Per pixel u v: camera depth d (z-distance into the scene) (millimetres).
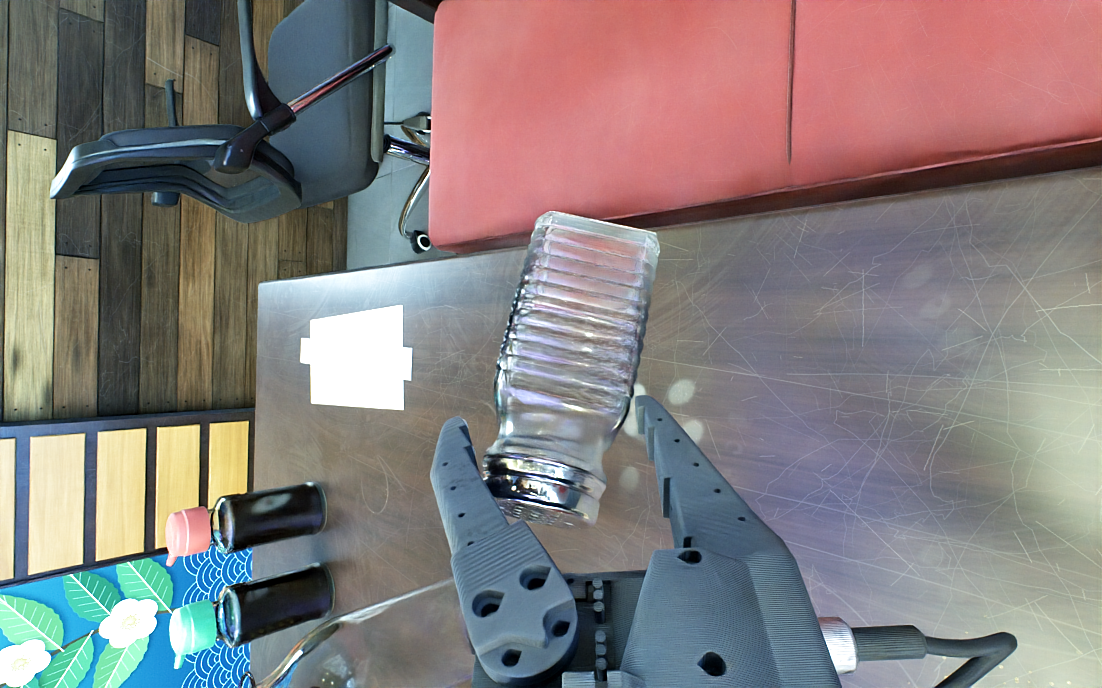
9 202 1523
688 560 113
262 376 796
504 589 106
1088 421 209
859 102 521
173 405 1817
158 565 1916
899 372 251
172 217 1797
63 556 1556
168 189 1272
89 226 1649
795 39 566
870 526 259
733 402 305
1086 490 209
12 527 1480
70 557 1567
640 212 715
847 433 266
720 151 620
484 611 108
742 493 301
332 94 1178
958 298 236
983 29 457
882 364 256
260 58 1965
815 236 277
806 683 95
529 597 104
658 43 676
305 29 1257
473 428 463
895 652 116
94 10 1637
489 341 449
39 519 1517
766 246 294
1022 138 450
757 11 591
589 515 163
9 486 1473
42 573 1533
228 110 1900
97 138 1655
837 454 269
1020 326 222
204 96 1849
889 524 253
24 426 1496
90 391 1665
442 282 495
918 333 246
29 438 1504
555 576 107
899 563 250
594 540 372
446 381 489
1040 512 218
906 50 495
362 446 592
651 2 683
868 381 260
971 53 463
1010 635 117
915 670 246
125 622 1855
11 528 1478
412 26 1906
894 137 505
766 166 588
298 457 707
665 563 108
